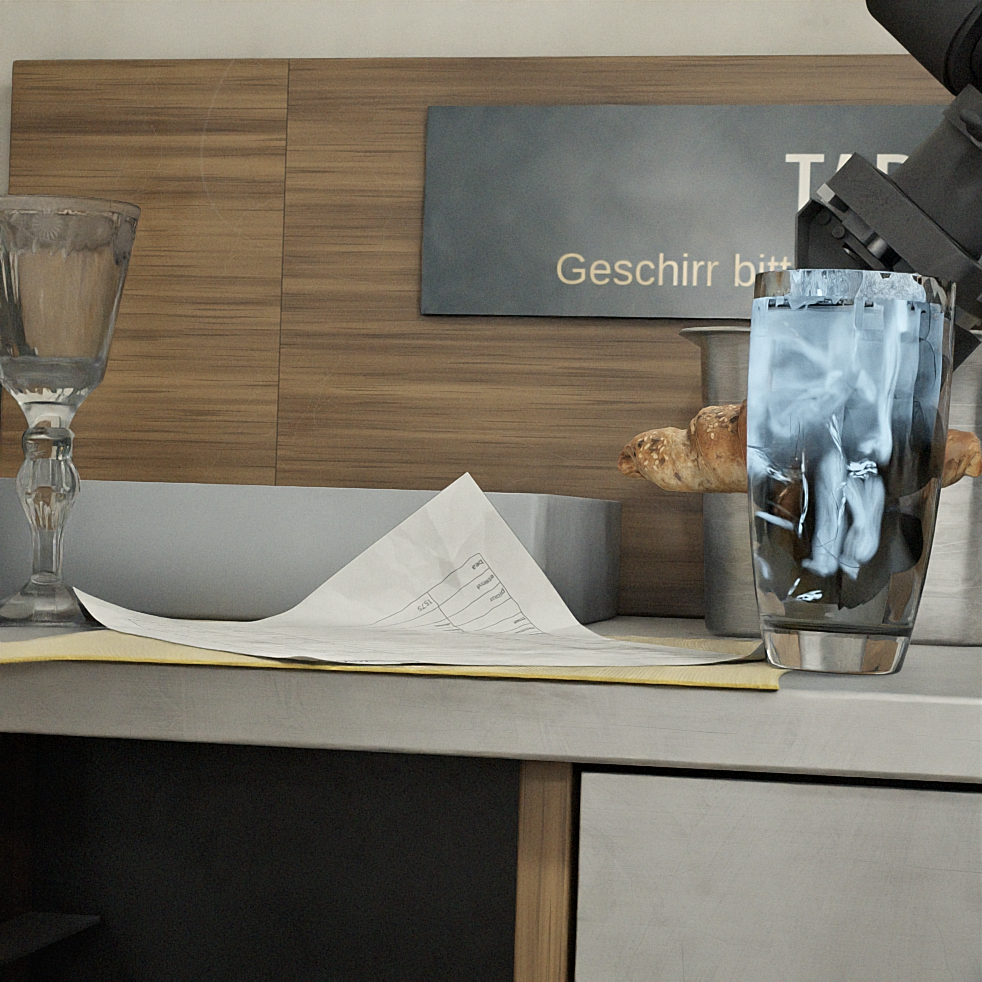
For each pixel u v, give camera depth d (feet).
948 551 3.875
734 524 3.945
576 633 3.694
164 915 4.817
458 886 4.700
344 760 4.748
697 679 2.856
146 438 4.821
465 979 4.694
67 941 4.857
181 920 4.810
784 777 4.578
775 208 4.557
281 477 4.764
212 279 4.798
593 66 4.652
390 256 4.726
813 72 4.568
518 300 4.653
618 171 4.618
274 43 4.854
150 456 4.819
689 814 2.951
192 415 4.802
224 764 4.797
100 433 4.840
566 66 4.662
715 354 3.956
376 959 4.730
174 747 4.818
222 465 4.789
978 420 3.864
